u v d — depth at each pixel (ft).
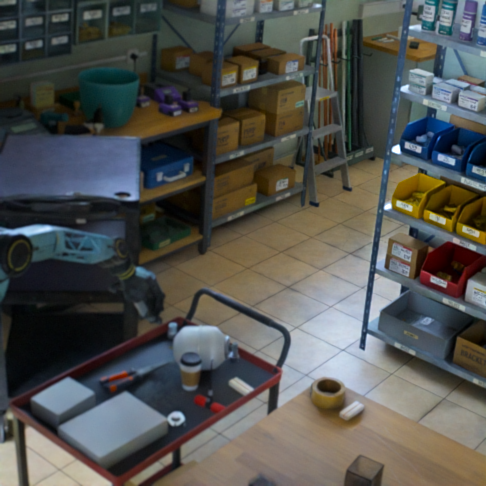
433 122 13.995
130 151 11.953
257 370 9.246
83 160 11.413
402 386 13.988
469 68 13.973
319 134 19.629
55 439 7.605
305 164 19.231
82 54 15.151
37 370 11.665
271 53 17.998
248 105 18.649
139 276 8.954
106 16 14.770
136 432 7.755
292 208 19.458
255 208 18.132
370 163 22.755
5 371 10.831
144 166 15.285
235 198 17.597
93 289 10.919
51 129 13.376
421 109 22.826
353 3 22.025
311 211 19.481
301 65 18.163
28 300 10.580
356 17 22.336
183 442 7.966
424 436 8.610
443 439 8.615
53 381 8.310
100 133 13.751
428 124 14.048
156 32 15.907
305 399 8.834
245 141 17.379
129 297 8.923
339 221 19.245
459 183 14.129
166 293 15.322
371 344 14.963
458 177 13.026
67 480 10.751
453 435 13.043
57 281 10.934
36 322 12.695
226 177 17.227
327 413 8.687
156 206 17.997
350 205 20.123
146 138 14.562
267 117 18.115
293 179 19.175
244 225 18.293
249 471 7.717
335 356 14.450
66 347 12.276
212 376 9.007
